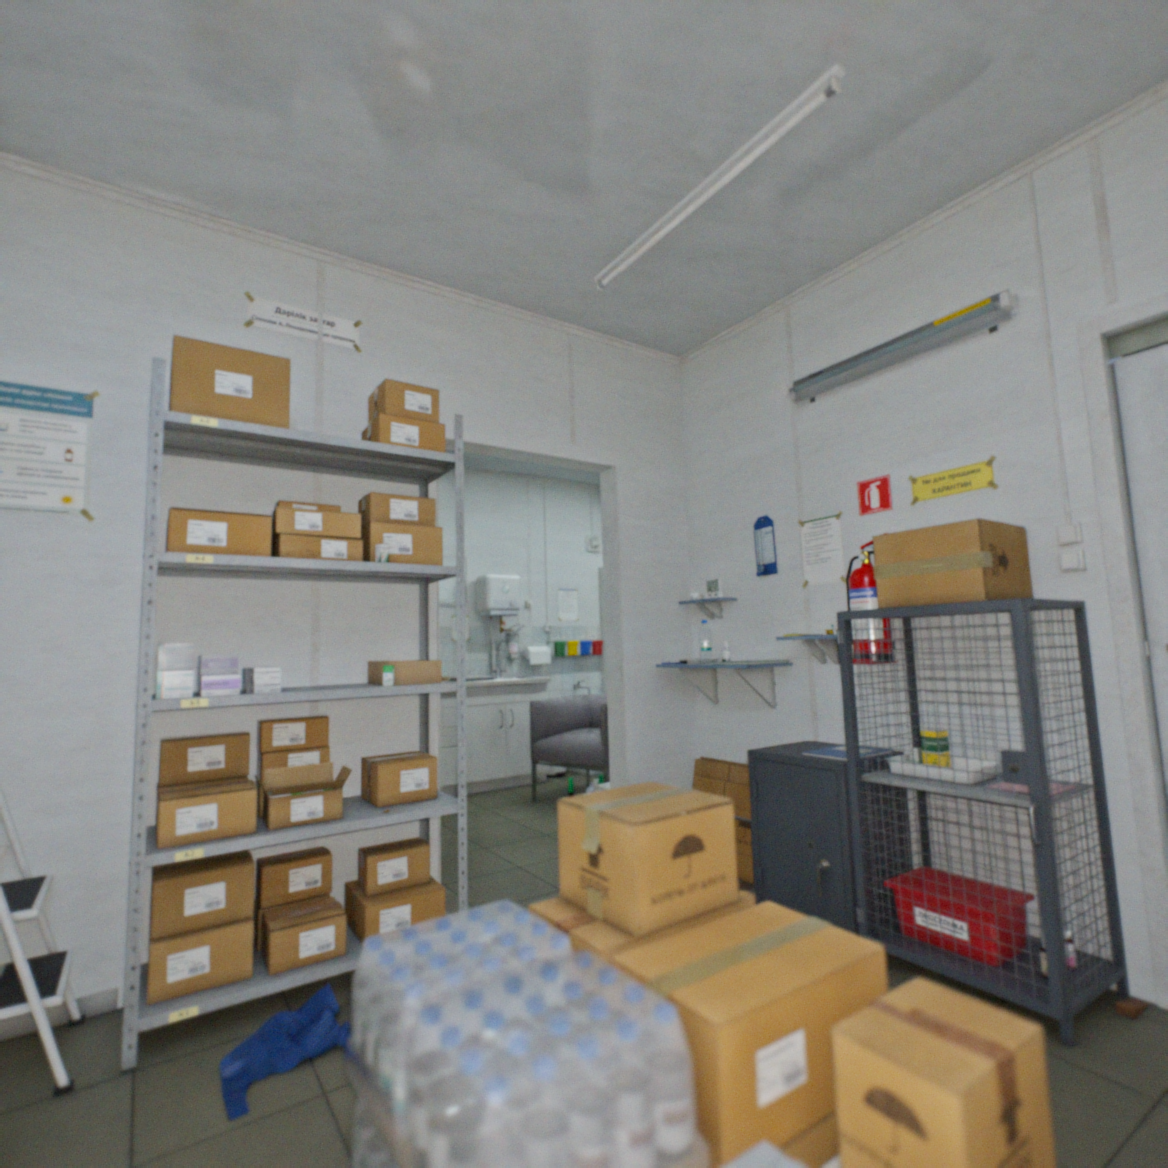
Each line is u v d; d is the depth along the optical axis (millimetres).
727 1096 908
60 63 1798
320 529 2202
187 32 1720
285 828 2056
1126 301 2029
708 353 3563
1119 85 1969
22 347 2093
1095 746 2028
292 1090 1638
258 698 2003
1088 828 2061
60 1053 1821
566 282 2943
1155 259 1974
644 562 3450
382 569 2260
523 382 3146
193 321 2376
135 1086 1670
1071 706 2095
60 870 2008
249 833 2002
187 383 2031
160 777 2069
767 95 1969
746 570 3279
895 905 2426
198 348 2058
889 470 2662
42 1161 1427
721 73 1889
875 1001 1002
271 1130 1501
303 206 2397
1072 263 2153
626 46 1795
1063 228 2179
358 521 2273
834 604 2852
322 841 2431
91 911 2039
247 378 2128
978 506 2370
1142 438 2032
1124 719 1986
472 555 5768
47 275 2149
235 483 2396
